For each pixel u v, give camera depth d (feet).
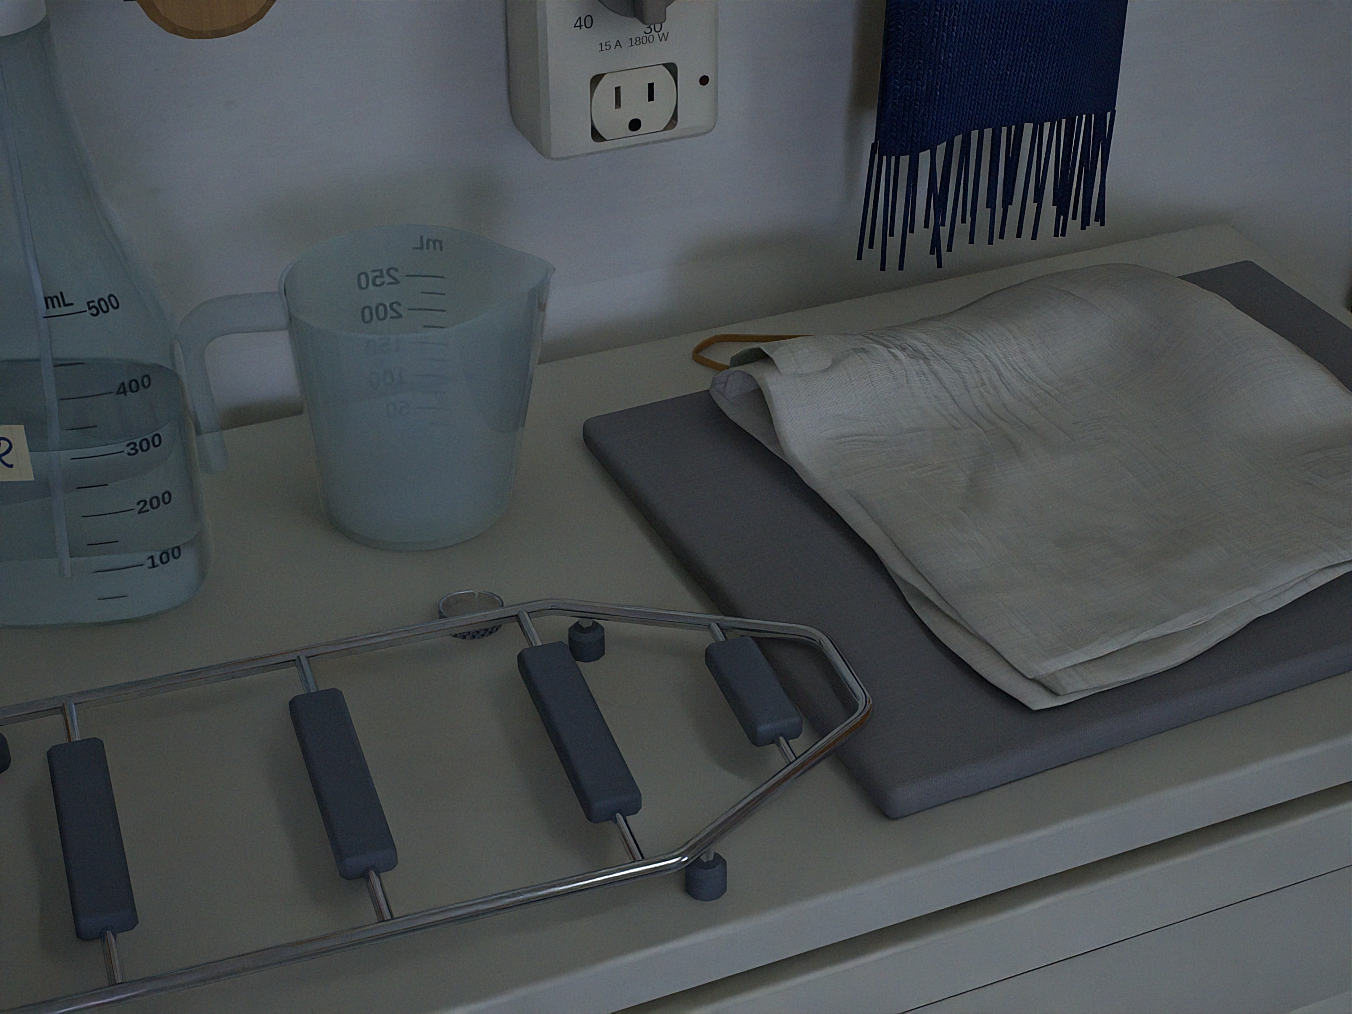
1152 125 3.090
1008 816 2.099
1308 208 3.291
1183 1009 2.369
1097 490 2.457
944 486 2.459
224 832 2.081
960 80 2.666
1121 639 2.219
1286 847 2.245
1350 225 3.344
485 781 2.142
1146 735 2.183
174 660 2.301
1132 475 2.481
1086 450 2.524
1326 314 2.839
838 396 2.532
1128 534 2.390
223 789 2.132
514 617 2.268
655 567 2.440
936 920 2.113
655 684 2.267
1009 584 2.303
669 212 2.848
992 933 2.127
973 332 2.661
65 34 2.419
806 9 2.772
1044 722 2.154
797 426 2.508
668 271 2.895
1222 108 3.124
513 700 2.246
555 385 2.768
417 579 2.421
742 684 2.149
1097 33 2.682
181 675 2.177
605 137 2.578
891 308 2.935
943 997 2.149
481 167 2.707
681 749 2.181
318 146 2.606
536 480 2.587
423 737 2.197
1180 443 2.536
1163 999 2.345
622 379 2.780
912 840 2.071
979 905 2.130
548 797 2.122
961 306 2.939
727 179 2.857
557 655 2.187
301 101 2.568
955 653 2.246
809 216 2.939
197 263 2.623
